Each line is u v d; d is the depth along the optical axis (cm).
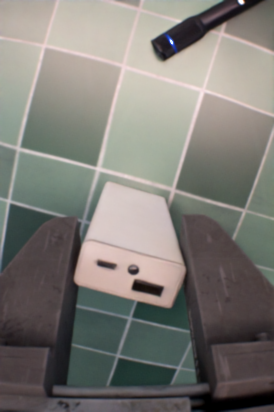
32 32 21.5
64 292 12.4
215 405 9.7
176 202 24.9
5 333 10.8
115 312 27.4
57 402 9.0
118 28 21.6
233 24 21.5
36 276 12.9
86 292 26.8
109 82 22.5
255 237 25.7
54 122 23.2
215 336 10.7
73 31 21.6
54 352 10.3
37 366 9.2
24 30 21.5
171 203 24.9
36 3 21.0
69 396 9.6
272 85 22.6
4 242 25.6
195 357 12.3
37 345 10.4
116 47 21.9
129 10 21.2
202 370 10.9
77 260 15.5
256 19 21.3
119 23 21.5
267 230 25.5
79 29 21.5
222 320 11.2
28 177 24.3
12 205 24.8
